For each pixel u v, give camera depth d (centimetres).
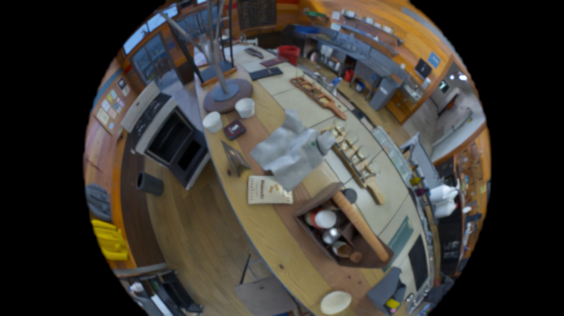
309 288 34.3
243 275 73.3
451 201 40.3
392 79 161.1
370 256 24.7
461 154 66.4
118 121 67.9
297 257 39.6
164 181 147.7
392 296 19.5
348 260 30.8
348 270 36.8
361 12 85.5
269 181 46.8
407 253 36.1
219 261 116.2
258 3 127.0
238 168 51.1
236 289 51.8
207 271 107.7
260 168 51.4
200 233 127.3
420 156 81.3
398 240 39.6
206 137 56.3
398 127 204.4
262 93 67.8
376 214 45.4
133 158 119.5
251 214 44.9
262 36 248.5
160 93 95.3
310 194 48.4
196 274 102.4
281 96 67.0
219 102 60.9
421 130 214.9
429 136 212.6
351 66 226.3
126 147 99.3
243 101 58.6
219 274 108.7
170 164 130.8
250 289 52.9
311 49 253.1
